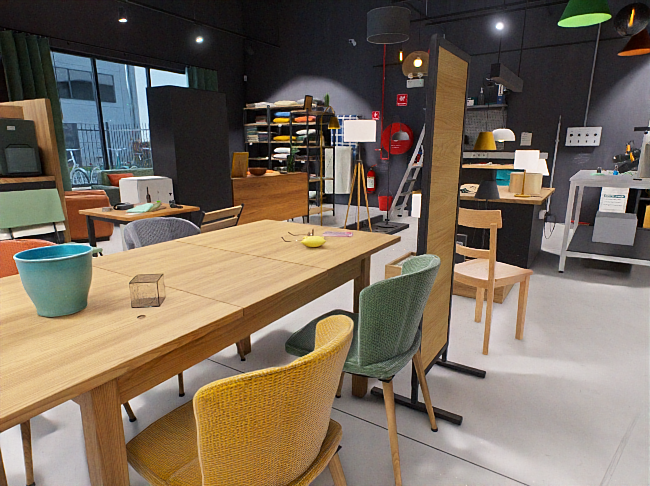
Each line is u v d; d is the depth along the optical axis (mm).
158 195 4354
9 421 731
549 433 1817
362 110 8061
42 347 966
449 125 1867
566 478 1576
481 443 1753
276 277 1470
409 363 2386
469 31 6790
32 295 1104
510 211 4006
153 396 2078
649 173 3740
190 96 4475
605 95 6005
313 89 8558
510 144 6780
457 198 2123
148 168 7162
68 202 5111
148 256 1748
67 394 808
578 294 3490
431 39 1602
